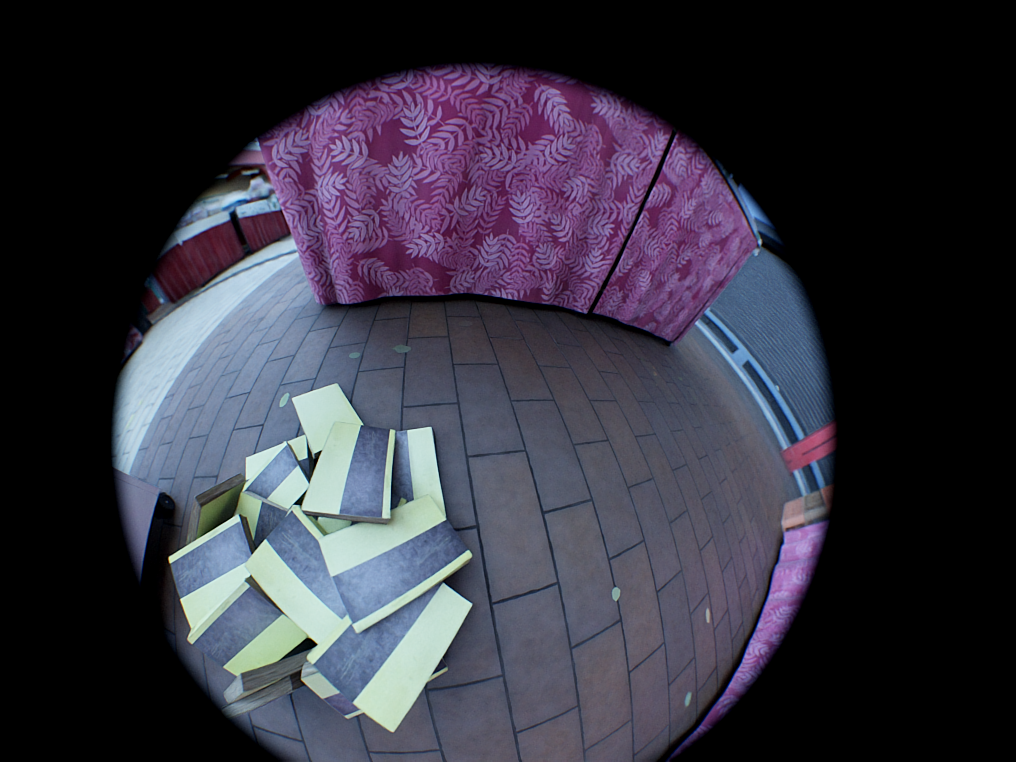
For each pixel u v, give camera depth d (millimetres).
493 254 504
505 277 569
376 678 109
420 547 221
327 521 222
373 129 142
